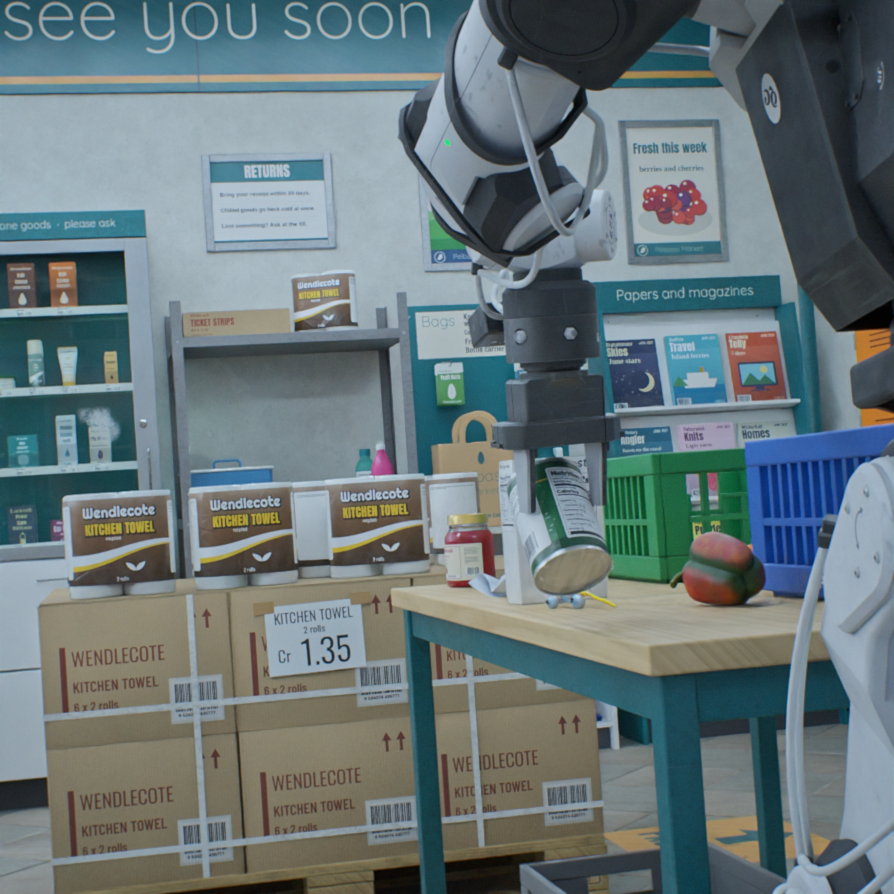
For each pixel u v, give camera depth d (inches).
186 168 221.38
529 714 137.05
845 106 34.48
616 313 232.51
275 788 132.54
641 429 227.54
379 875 148.16
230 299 221.84
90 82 218.59
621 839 160.23
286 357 223.11
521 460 57.63
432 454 220.22
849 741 43.67
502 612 68.33
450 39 42.79
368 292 225.99
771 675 51.79
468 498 152.85
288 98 224.85
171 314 204.31
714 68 40.37
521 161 43.05
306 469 222.99
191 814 131.16
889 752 40.33
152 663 131.04
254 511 135.78
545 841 136.44
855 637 38.83
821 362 238.44
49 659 129.52
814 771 190.16
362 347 220.09
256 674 132.71
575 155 233.41
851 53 34.09
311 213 224.66
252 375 222.00
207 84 221.96
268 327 209.57
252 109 223.70
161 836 130.61
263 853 132.10
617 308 231.62
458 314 227.94
